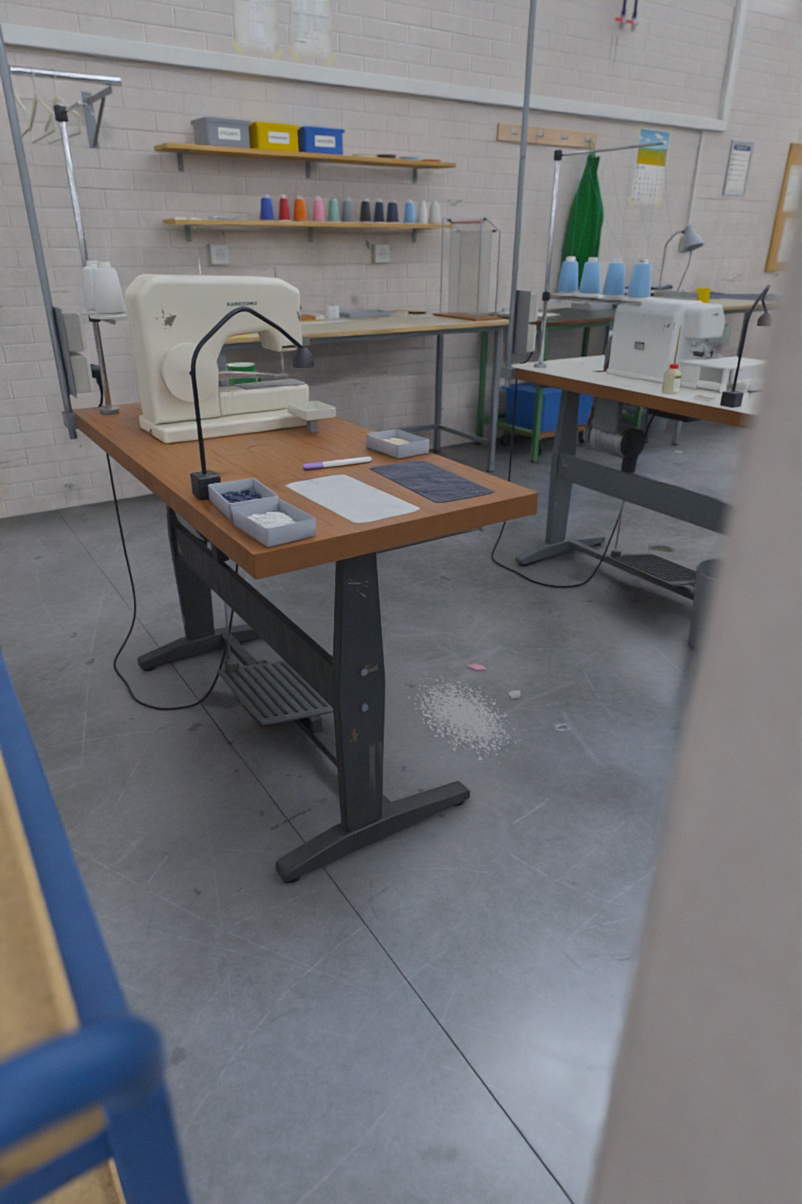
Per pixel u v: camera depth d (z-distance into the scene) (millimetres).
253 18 3274
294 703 1909
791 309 154
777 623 172
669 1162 253
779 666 174
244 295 1665
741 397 2044
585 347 4943
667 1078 243
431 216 3962
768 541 169
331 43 3484
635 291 2241
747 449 171
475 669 2264
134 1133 311
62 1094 221
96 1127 334
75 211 1733
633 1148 268
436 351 4326
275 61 3349
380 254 3956
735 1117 221
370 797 1550
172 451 1597
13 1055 225
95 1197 876
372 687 1437
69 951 422
